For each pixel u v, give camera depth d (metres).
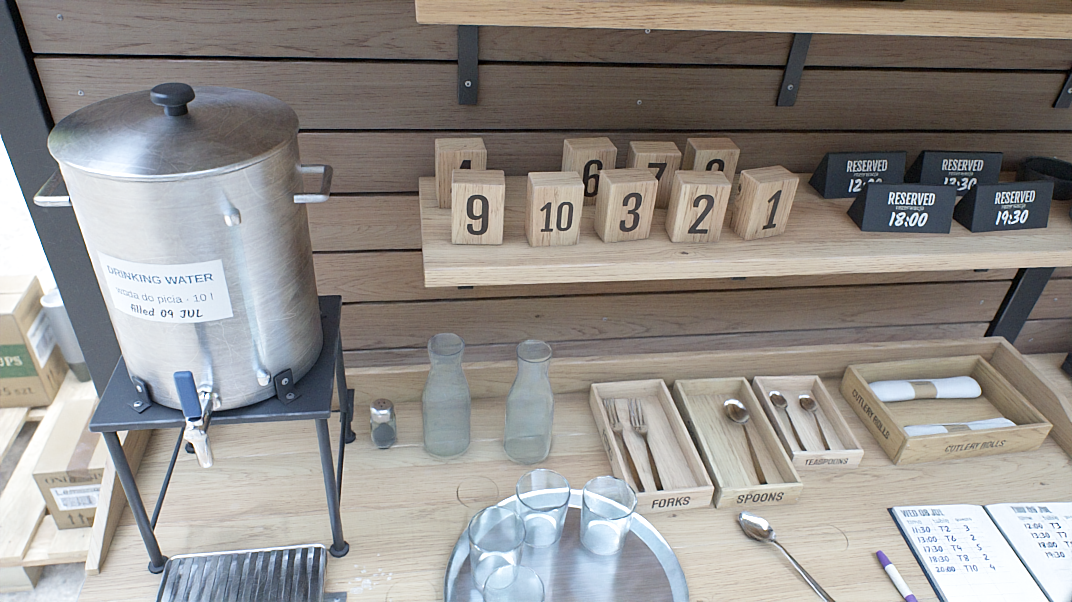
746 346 1.385
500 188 0.890
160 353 0.780
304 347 0.869
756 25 0.770
